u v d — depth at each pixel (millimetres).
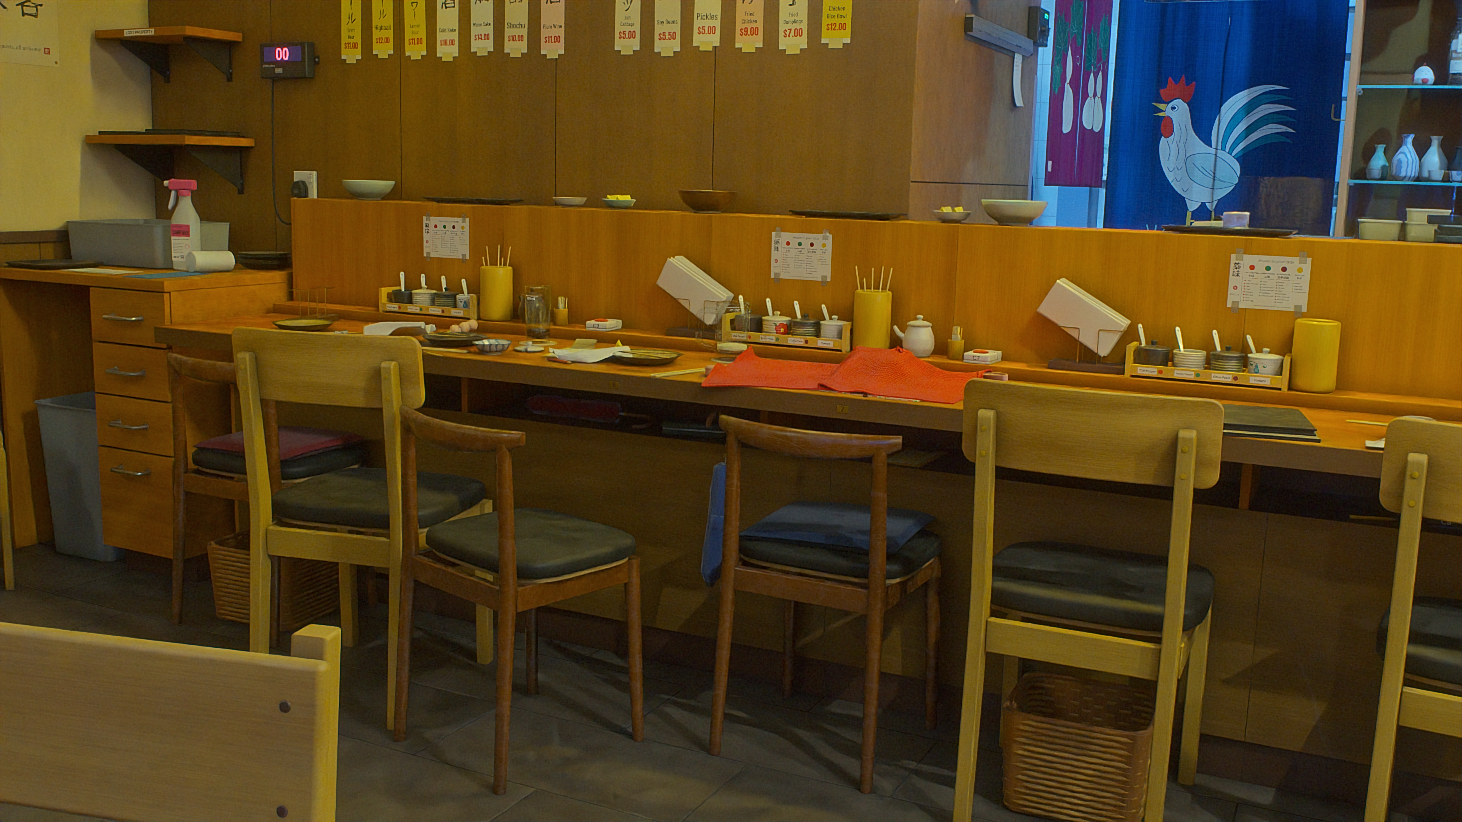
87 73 4057
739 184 3386
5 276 3773
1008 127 3926
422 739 2716
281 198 4084
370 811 2402
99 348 3633
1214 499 2606
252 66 4064
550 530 2686
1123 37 5018
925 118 3238
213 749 996
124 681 1010
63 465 3845
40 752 1029
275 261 3922
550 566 2487
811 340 3057
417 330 3204
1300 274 2657
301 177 4022
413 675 3061
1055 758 2407
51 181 3985
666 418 3325
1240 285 2711
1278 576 2519
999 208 2936
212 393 3668
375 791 2481
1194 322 2762
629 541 2644
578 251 3412
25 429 3947
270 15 4005
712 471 3039
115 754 1014
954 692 2862
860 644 2933
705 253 3250
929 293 3010
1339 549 2463
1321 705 2516
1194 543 2581
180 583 3338
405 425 2586
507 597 2439
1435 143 4469
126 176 4224
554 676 3081
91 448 3781
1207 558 2574
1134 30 4999
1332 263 2628
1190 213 4996
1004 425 2270
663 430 3098
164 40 4073
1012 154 3996
